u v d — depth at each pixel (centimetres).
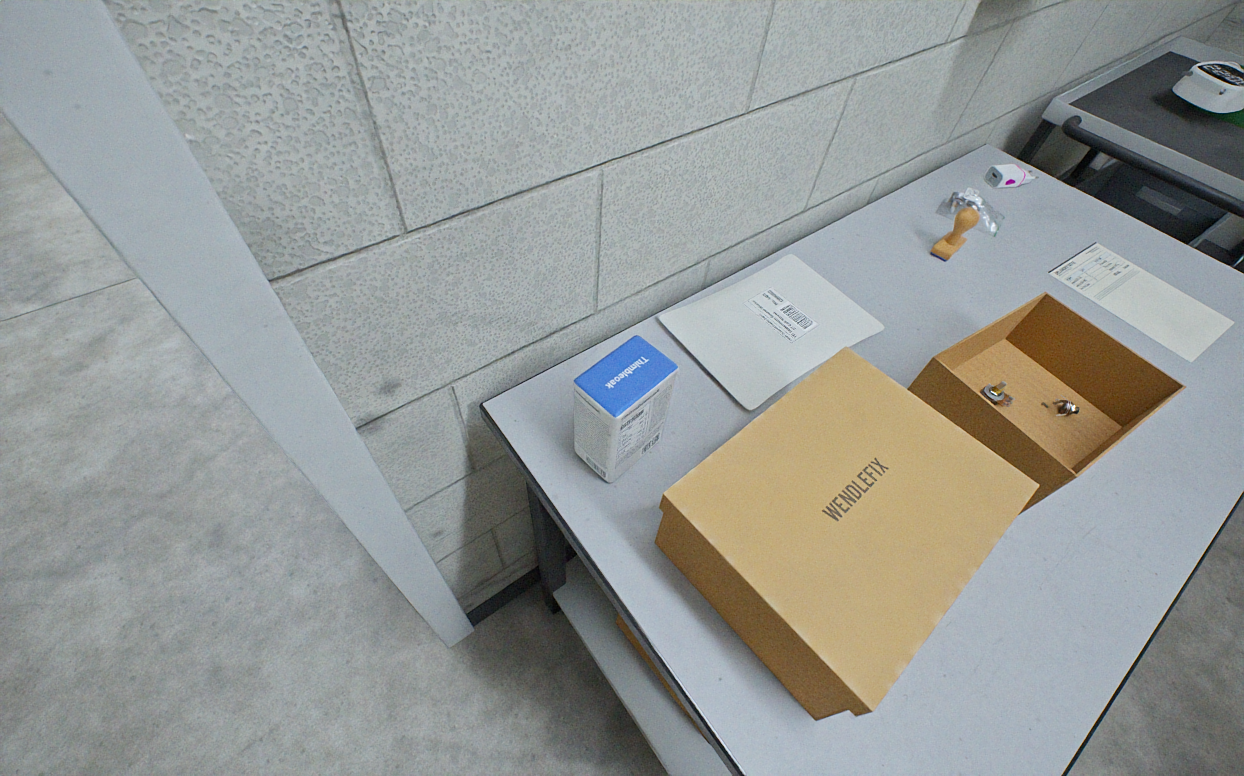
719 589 48.2
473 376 63.7
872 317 75.4
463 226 48.7
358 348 50.7
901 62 74.5
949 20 74.8
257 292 40.0
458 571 98.1
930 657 50.1
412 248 47.0
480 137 43.9
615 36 45.2
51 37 25.7
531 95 44.2
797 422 51.6
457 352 59.2
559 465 59.7
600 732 112.1
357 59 35.0
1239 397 71.9
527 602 126.6
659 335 72.3
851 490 47.6
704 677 47.9
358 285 46.2
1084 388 69.1
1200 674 126.0
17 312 169.6
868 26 64.8
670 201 64.2
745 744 45.1
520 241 54.0
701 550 46.0
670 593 52.1
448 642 116.6
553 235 56.2
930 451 50.5
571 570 114.0
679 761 95.1
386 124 38.8
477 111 42.3
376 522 69.5
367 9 33.6
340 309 46.7
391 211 43.5
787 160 73.6
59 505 133.8
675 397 66.3
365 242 43.9
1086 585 55.1
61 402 151.2
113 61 27.5
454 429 68.4
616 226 61.3
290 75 33.4
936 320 77.3
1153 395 63.1
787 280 78.0
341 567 128.9
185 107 31.4
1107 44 121.0
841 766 44.6
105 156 29.8
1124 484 62.6
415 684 115.2
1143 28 128.9
